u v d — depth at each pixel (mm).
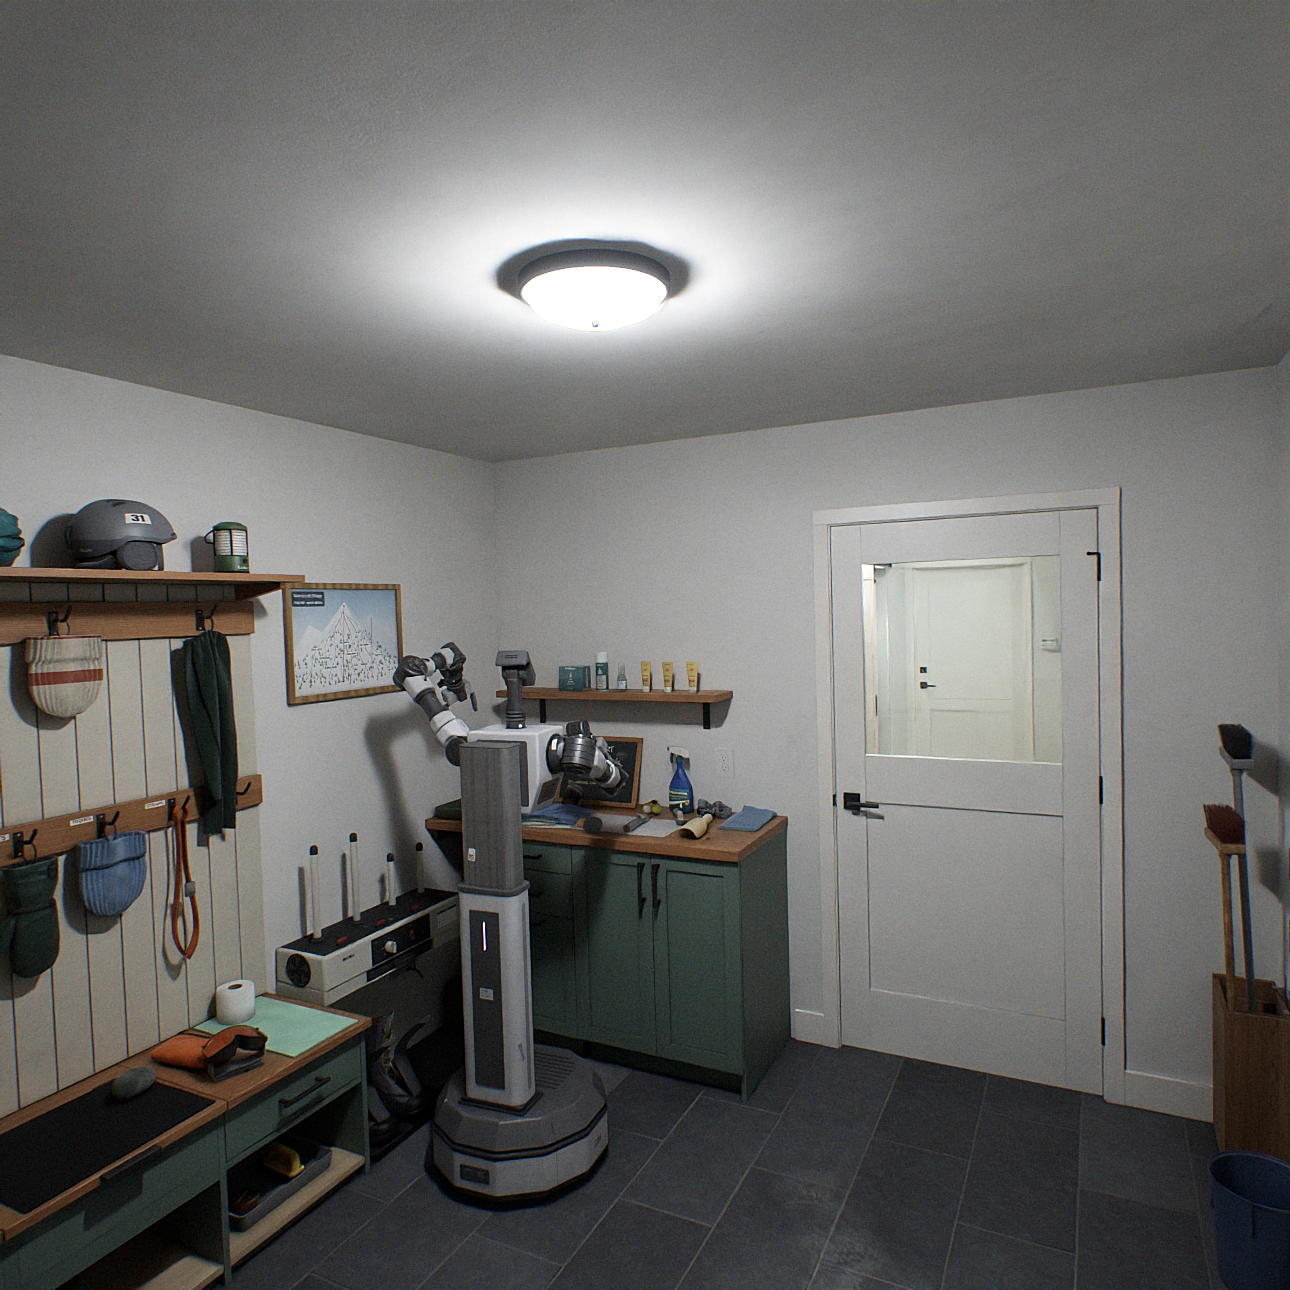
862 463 3330
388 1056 3147
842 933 3452
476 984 2663
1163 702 2924
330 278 1822
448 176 1413
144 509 2371
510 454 3894
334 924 3192
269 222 1558
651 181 1449
